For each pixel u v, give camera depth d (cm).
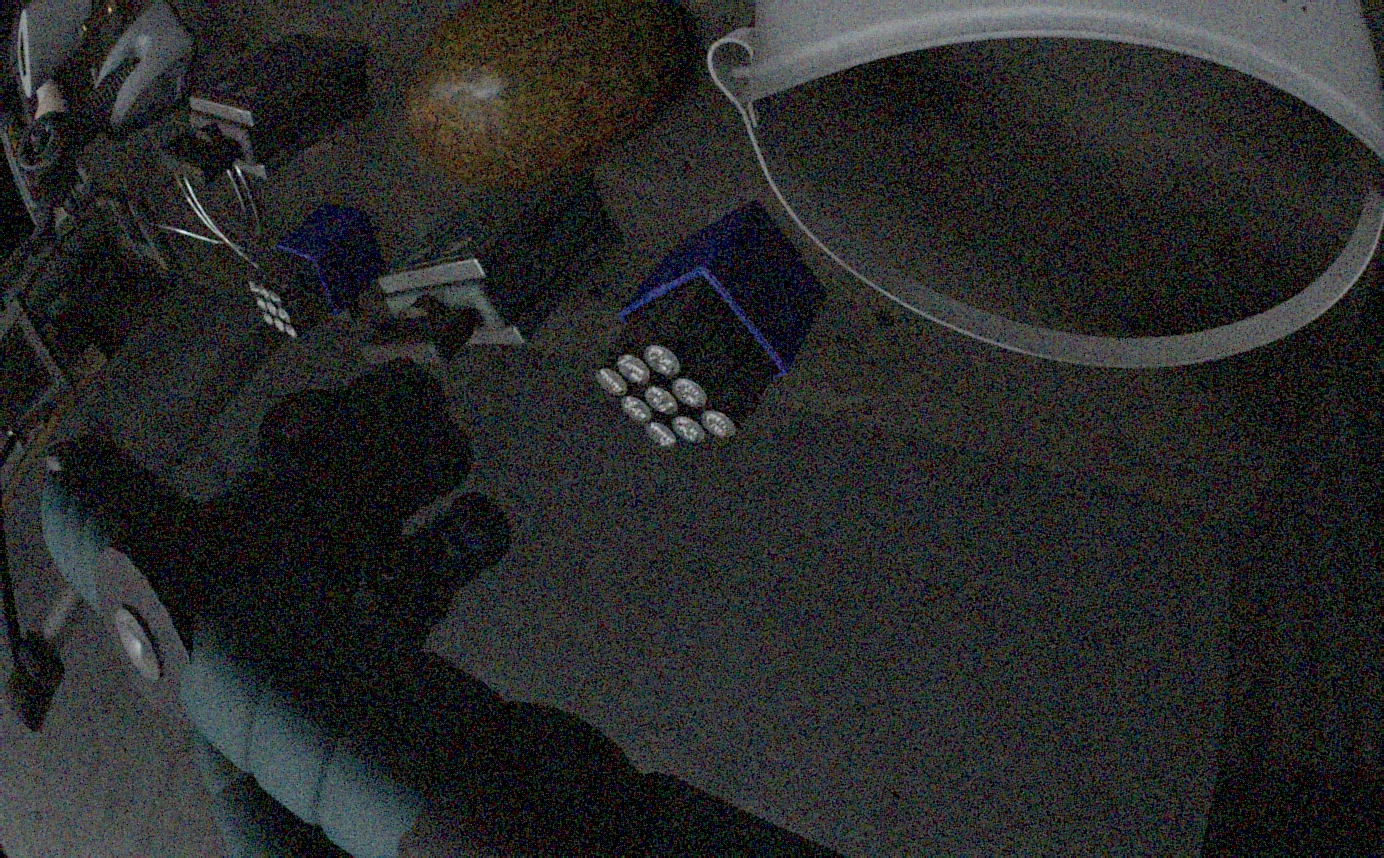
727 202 23.8
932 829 24.0
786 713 29.6
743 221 22.3
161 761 28.8
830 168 20.7
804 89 18.8
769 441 41.6
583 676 32.5
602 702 31.3
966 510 35.7
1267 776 26.8
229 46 26.9
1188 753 22.3
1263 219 13.1
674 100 21.2
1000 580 32.2
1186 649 26.3
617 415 45.3
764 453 41.0
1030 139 16.4
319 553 7.1
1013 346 16.6
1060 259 18.9
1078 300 19.6
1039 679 27.9
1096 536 32.6
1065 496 34.8
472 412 48.0
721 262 21.0
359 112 26.4
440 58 15.4
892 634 31.4
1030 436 25.2
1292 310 11.5
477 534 9.3
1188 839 19.0
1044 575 31.8
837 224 22.4
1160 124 13.5
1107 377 21.1
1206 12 5.9
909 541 35.0
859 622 32.3
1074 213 17.4
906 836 24.1
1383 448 35.6
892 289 17.5
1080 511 33.9
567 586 36.5
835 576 34.4
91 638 36.7
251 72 21.7
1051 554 32.5
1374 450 37.7
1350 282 9.0
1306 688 28.9
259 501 5.5
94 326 132.0
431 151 17.3
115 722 30.7
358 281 35.9
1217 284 15.8
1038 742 25.6
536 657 33.6
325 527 6.3
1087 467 24.7
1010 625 30.3
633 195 25.5
